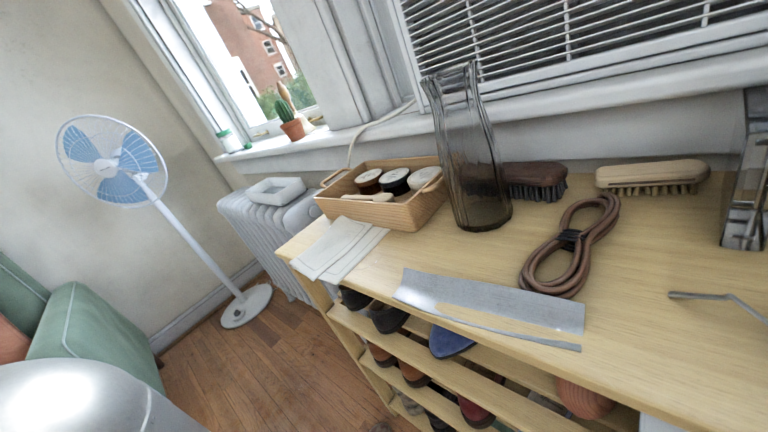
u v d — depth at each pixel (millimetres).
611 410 317
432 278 327
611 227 303
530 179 383
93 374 451
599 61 321
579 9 311
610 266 274
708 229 270
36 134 1184
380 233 476
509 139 467
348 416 907
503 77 395
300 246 545
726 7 272
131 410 450
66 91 1232
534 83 376
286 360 1193
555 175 366
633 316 229
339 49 575
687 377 186
